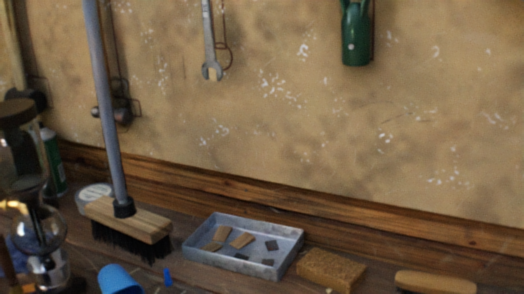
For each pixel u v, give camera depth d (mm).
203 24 817
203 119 940
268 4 789
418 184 788
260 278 865
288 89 832
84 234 1013
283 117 858
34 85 1144
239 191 991
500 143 702
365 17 689
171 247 962
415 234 845
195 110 941
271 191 954
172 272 889
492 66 668
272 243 948
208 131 946
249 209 997
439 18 677
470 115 708
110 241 957
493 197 737
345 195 860
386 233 876
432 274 795
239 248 941
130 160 1106
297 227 958
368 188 834
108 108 852
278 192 947
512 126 685
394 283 832
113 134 872
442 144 745
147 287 851
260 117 879
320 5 751
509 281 794
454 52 685
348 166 835
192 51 893
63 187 1176
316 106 820
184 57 906
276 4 783
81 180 1222
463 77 693
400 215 845
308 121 838
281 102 848
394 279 842
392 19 709
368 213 873
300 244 934
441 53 694
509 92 669
